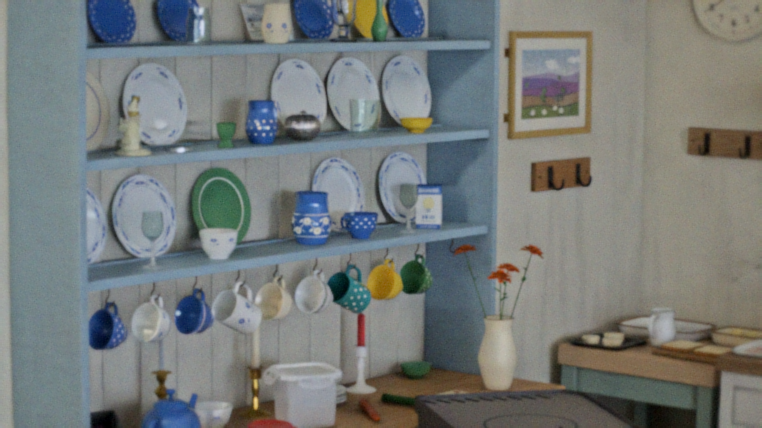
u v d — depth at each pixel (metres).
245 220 4.526
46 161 3.911
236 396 4.602
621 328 5.795
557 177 5.596
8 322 4.045
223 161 4.497
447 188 5.065
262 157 4.602
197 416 4.142
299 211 4.529
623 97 5.886
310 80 4.691
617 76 5.850
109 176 4.216
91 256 4.139
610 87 5.823
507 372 4.839
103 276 3.989
